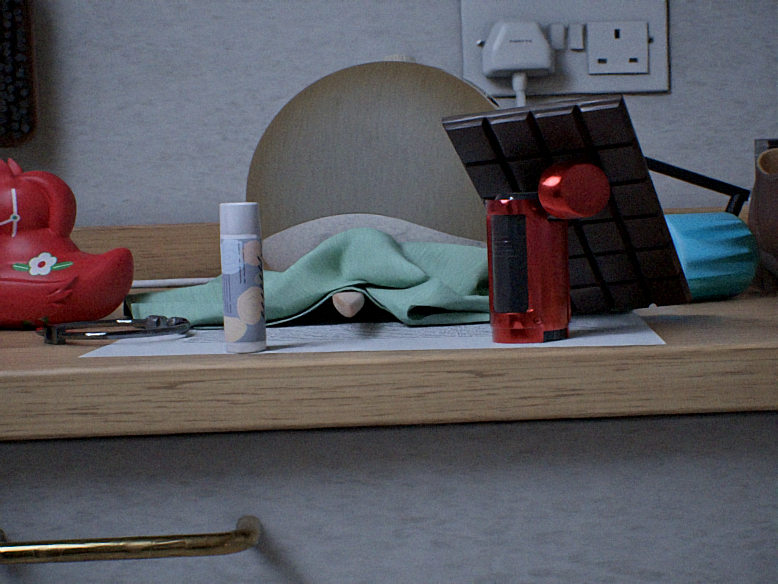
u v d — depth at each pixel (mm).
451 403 575
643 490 603
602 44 1099
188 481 591
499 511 600
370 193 940
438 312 713
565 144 600
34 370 566
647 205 632
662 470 603
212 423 570
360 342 628
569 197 588
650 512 604
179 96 1091
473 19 1094
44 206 742
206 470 591
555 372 577
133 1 1084
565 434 599
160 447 590
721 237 779
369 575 599
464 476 598
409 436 595
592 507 602
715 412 607
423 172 928
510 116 591
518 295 603
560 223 611
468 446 597
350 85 964
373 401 573
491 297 614
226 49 1091
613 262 672
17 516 588
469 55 1096
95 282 733
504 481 599
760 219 855
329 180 952
